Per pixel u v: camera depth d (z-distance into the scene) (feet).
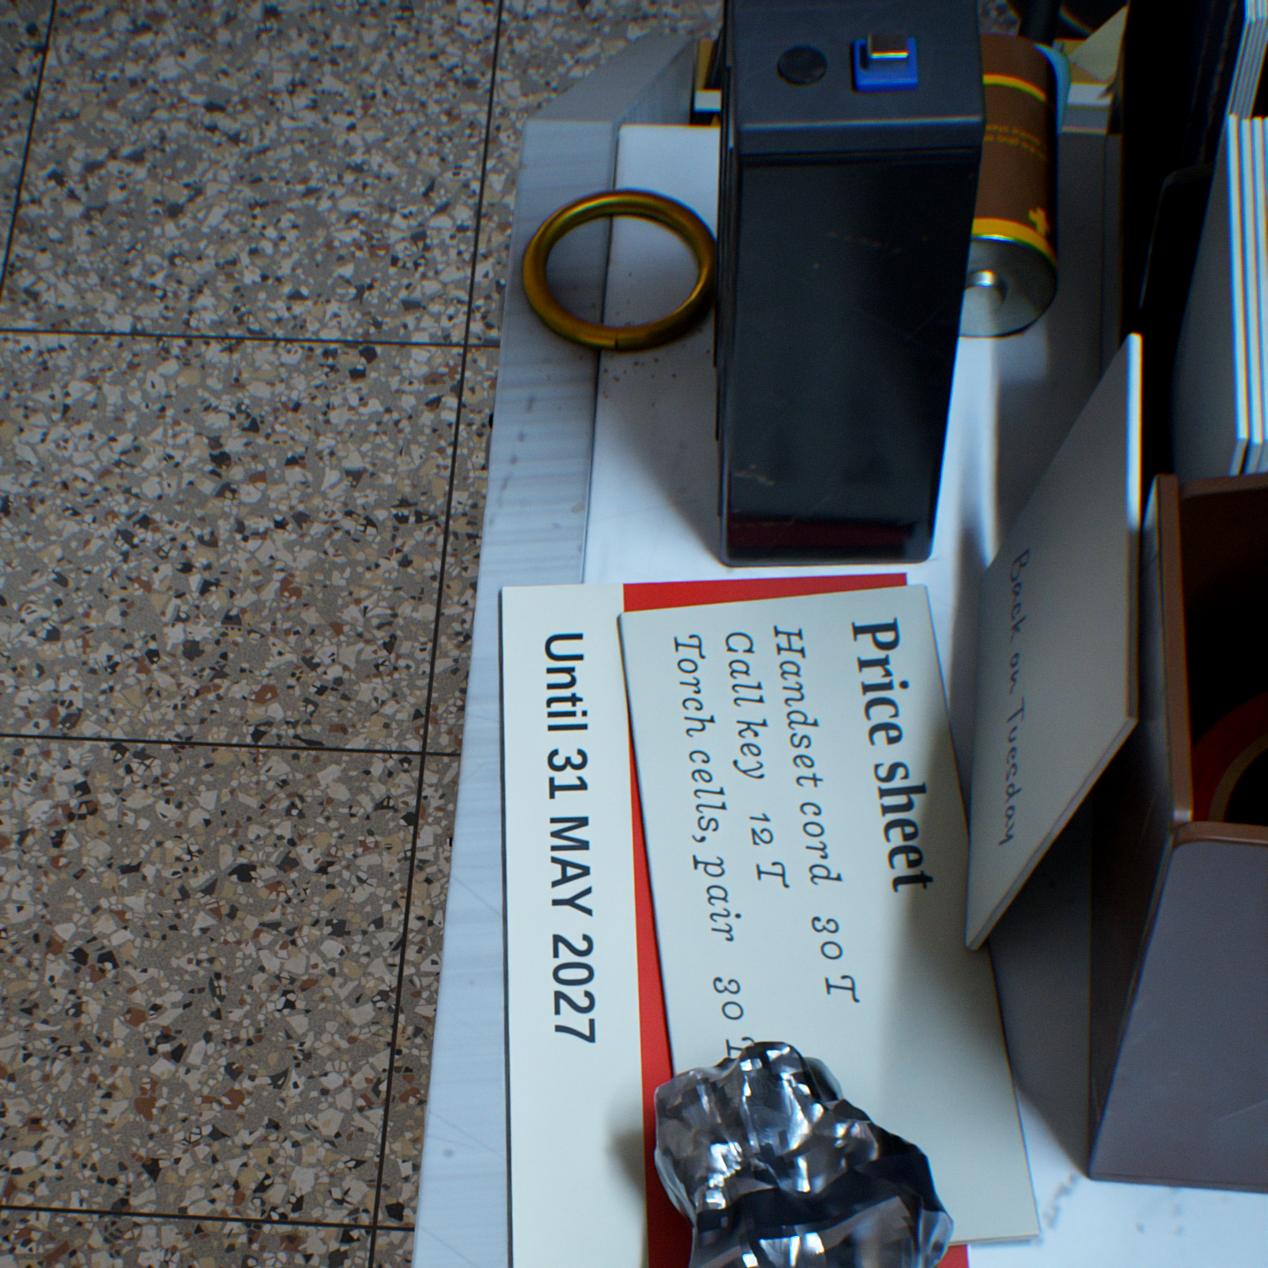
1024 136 1.921
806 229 1.643
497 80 7.211
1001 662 1.782
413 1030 6.061
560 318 1.960
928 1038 1.709
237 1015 6.097
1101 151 2.018
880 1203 1.558
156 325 6.923
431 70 7.236
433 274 6.951
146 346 6.897
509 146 7.115
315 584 6.572
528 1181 1.688
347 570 6.585
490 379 6.805
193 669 6.487
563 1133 1.700
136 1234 5.887
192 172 7.127
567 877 1.776
